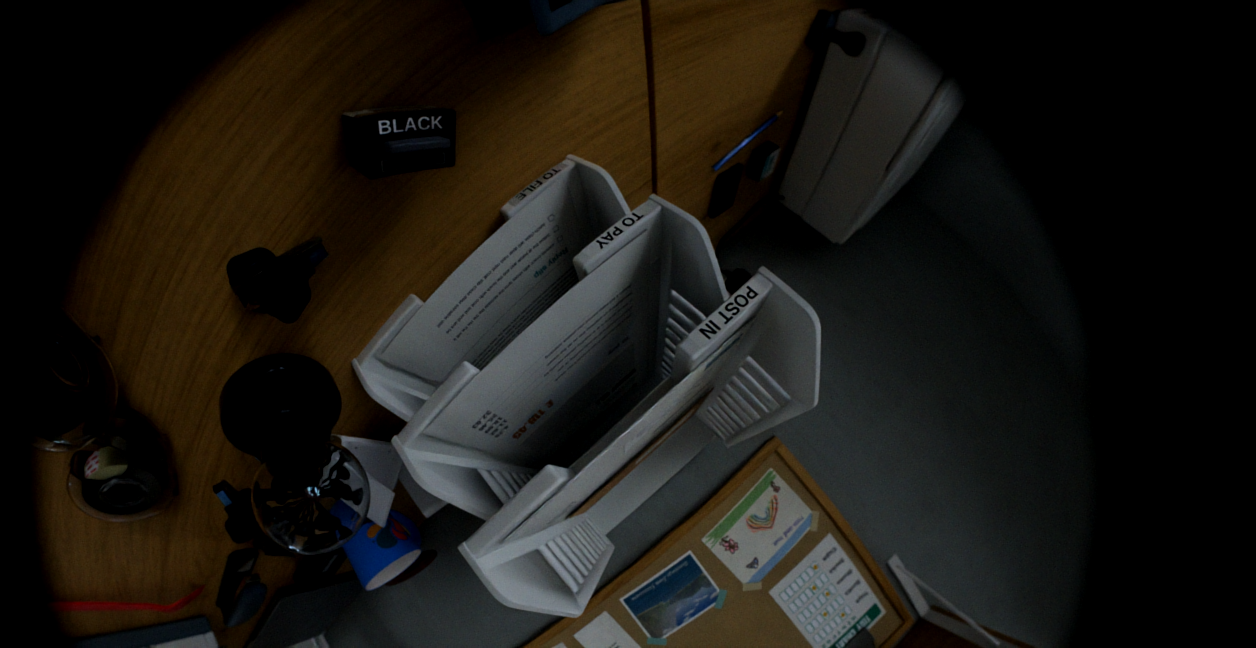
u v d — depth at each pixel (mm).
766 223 479
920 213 377
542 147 166
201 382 124
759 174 309
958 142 207
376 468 304
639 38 112
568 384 289
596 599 488
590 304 203
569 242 250
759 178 315
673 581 466
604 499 485
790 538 425
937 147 252
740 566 442
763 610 425
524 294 273
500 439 281
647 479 470
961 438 352
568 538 333
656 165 239
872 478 405
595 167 175
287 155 80
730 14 102
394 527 342
